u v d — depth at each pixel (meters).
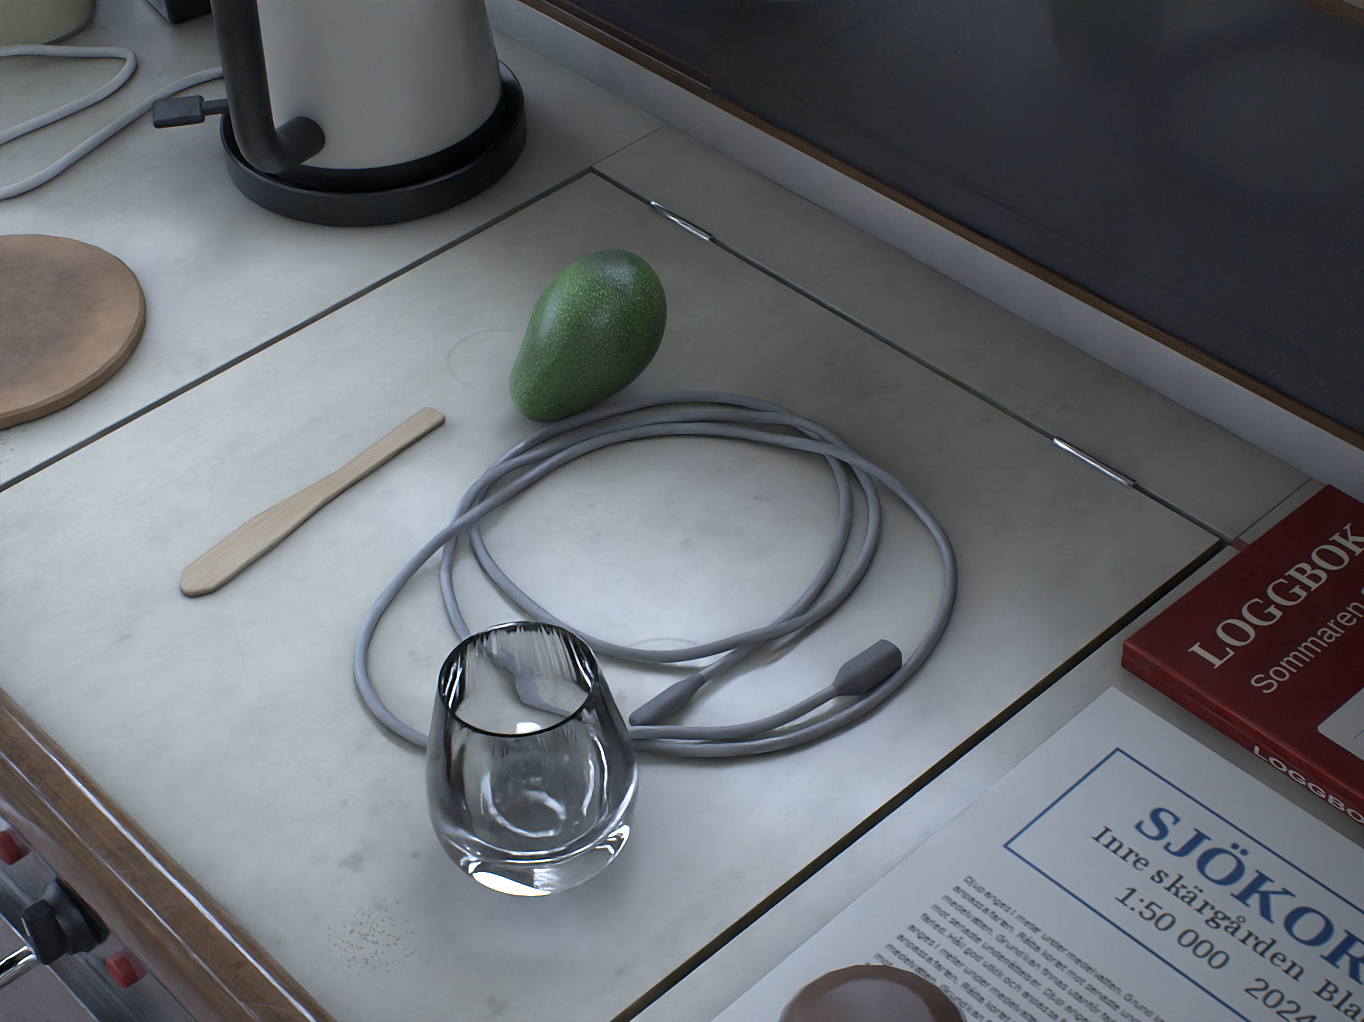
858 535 1.095
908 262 1.258
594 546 1.097
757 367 1.194
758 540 1.095
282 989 0.886
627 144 1.358
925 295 1.235
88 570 1.098
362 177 1.294
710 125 1.343
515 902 0.938
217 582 1.083
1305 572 1.040
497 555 1.095
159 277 1.276
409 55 1.260
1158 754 0.976
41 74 1.445
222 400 1.192
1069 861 0.935
